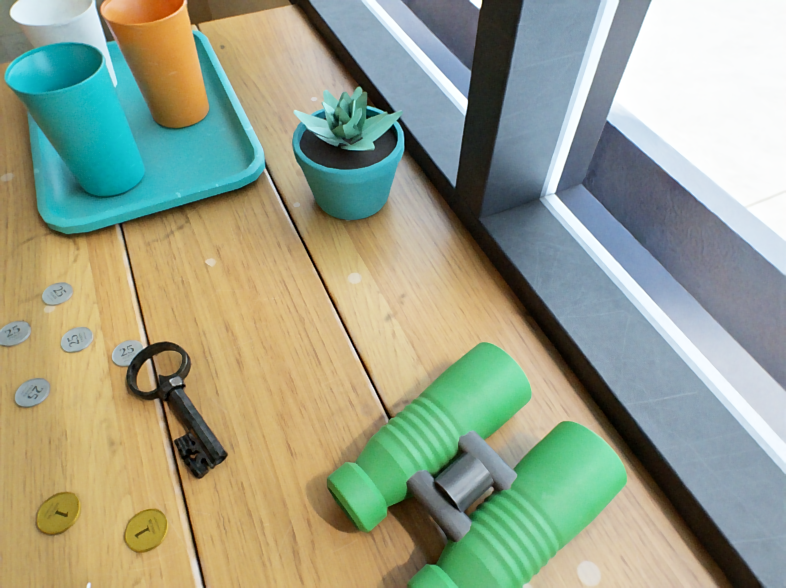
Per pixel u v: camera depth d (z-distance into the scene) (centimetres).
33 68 46.5
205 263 48.0
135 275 47.2
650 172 59.1
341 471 33.3
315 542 34.4
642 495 36.4
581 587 33.0
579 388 41.1
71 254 48.4
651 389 38.3
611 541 34.6
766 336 46.5
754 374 39.2
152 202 49.7
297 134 47.9
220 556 33.8
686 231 53.8
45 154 54.4
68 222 48.0
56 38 54.7
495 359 36.2
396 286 46.7
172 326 44.0
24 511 35.3
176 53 52.5
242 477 36.8
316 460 37.5
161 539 34.2
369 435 38.7
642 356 40.0
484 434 35.4
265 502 35.8
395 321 44.5
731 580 33.2
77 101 43.9
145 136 58.1
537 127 42.2
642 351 40.2
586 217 48.5
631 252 46.1
